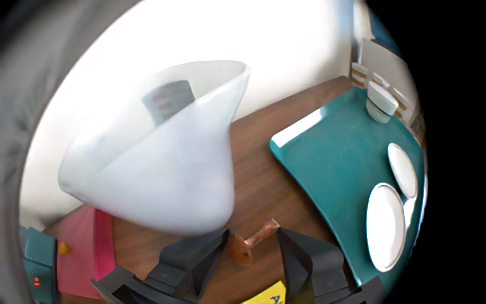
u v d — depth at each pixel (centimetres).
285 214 11.9
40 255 13.0
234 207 14.8
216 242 9.5
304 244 5.2
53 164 19.1
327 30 11.3
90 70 12.8
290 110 20.5
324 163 12.3
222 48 16.2
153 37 12.8
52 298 8.1
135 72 15.6
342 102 15.1
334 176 10.7
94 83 14.3
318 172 12.2
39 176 18.8
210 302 8.9
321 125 15.4
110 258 14.3
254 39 15.5
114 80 15.3
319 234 8.7
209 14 11.7
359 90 13.1
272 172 15.5
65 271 10.9
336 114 14.9
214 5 10.6
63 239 15.4
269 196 13.9
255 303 7.3
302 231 9.9
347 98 14.8
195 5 10.3
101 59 12.4
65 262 12.1
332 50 16.1
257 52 17.4
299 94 22.3
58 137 16.6
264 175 15.7
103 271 11.6
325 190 10.6
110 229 18.1
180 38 13.9
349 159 10.3
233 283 9.7
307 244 5.1
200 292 7.0
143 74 16.2
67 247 12.8
